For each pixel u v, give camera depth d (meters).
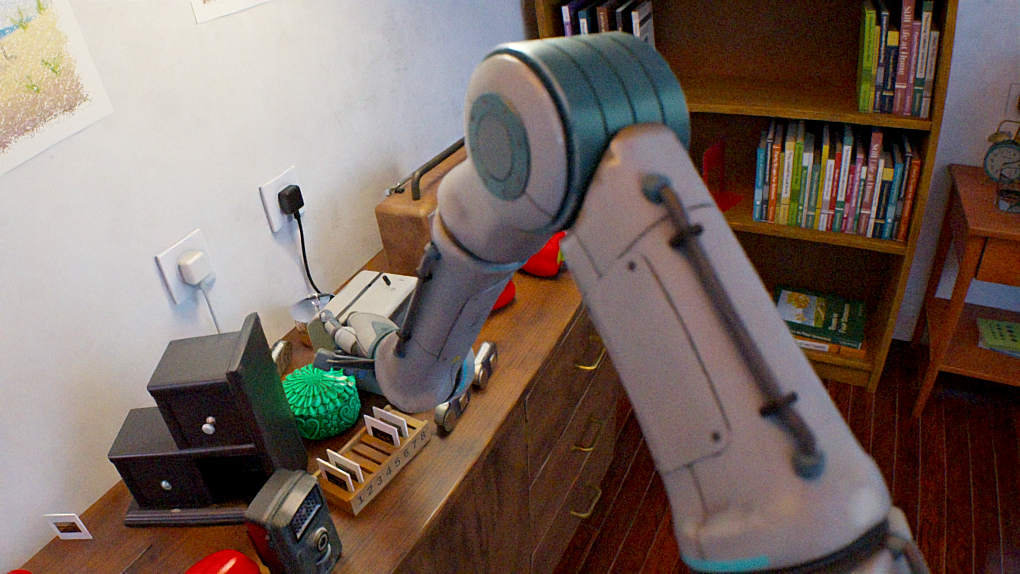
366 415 0.784
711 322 0.215
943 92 0.963
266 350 0.723
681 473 0.231
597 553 1.364
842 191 1.259
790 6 1.292
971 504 1.043
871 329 1.479
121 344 0.886
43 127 0.739
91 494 0.891
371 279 0.912
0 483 0.783
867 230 1.259
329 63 1.082
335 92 1.106
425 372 0.542
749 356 0.200
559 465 1.047
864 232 1.266
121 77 0.804
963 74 1.084
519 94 0.258
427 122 1.333
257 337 0.700
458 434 0.786
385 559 0.663
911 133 1.228
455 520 0.759
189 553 0.744
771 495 0.189
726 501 0.205
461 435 0.783
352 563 0.671
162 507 0.794
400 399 0.592
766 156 1.359
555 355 0.911
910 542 0.165
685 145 0.257
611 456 1.363
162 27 0.831
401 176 1.296
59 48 0.731
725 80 1.482
